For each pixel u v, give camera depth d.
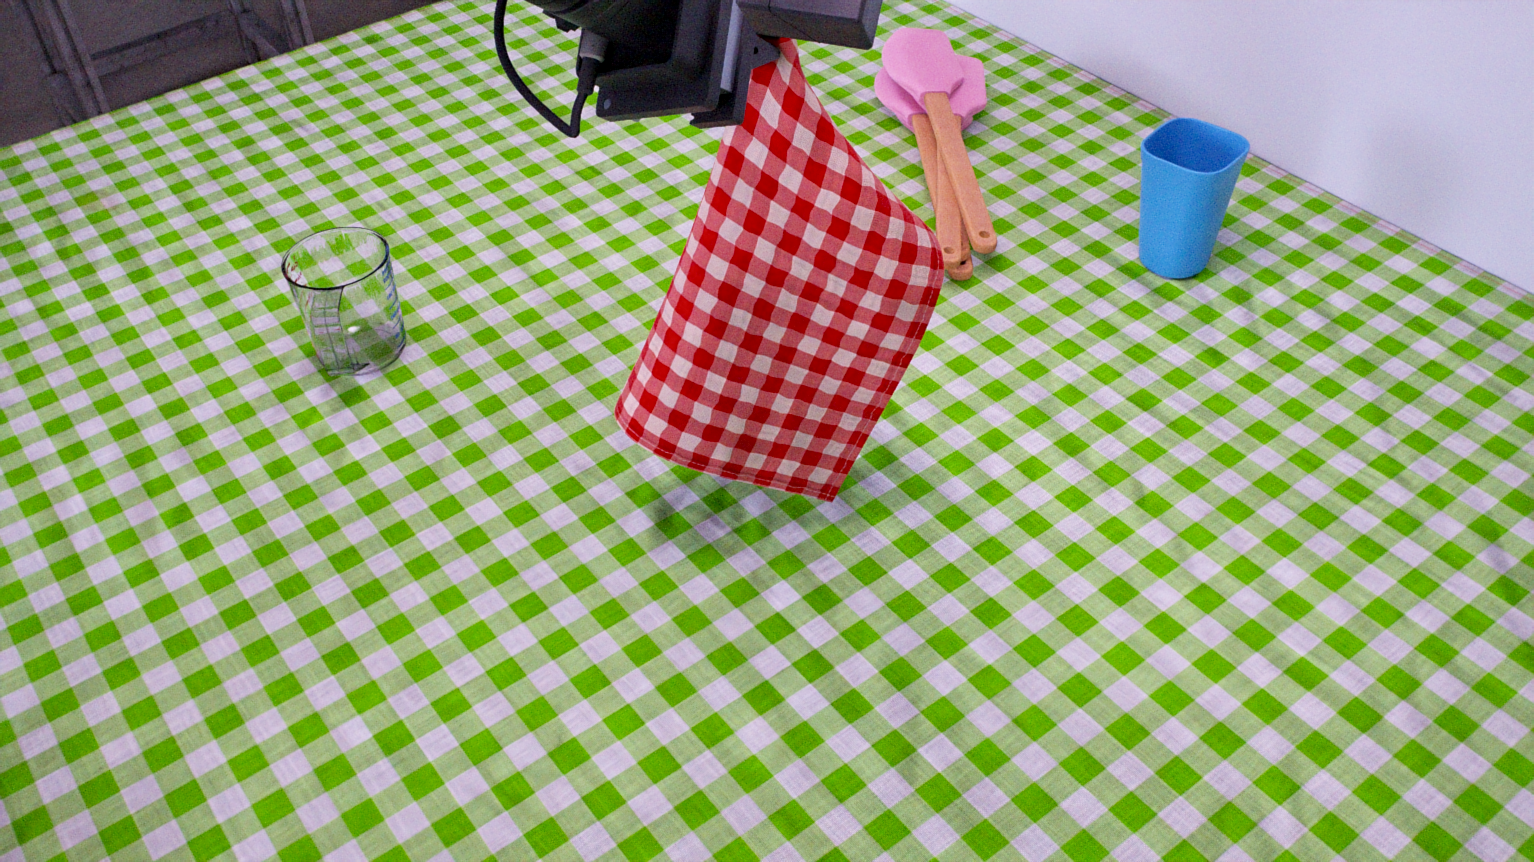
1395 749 0.714
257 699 0.765
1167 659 0.761
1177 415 0.905
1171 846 0.679
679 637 0.786
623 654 0.778
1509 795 0.692
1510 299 0.981
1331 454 0.874
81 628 0.807
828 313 0.733
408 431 0.922
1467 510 0.834
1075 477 0.867
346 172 1.163
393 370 0.970
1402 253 1.025
